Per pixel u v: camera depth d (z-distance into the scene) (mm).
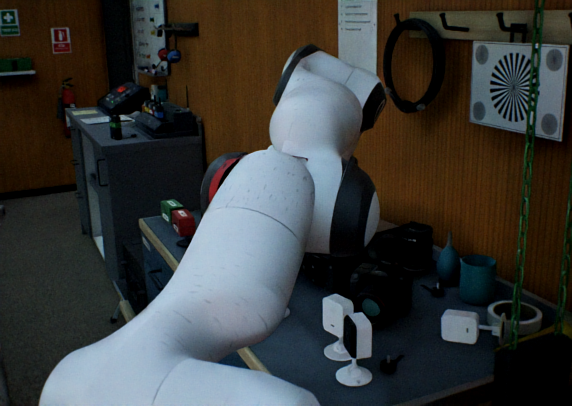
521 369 821
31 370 2847
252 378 510
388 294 1239
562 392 868
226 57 2823
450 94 1482
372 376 1074
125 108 4037
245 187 636
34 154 5620
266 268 588
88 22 5535
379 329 1233
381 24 1698
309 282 1457
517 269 795
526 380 830
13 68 5264
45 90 5528
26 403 2599
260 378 512
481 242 1454
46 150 5653
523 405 840
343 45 1887
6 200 5572
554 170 1230
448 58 1470
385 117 1743
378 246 1216
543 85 1177
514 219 1347
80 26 5517
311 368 1105
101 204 3483
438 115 1533
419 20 1494
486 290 1307
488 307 1253
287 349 1170
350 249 747
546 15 1174
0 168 5533
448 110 1497
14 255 4256
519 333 1191
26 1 5297
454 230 1537
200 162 3289
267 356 1148
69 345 3060
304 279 1474
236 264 579
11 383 2746
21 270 3997
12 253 4294
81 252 4279
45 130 5609
